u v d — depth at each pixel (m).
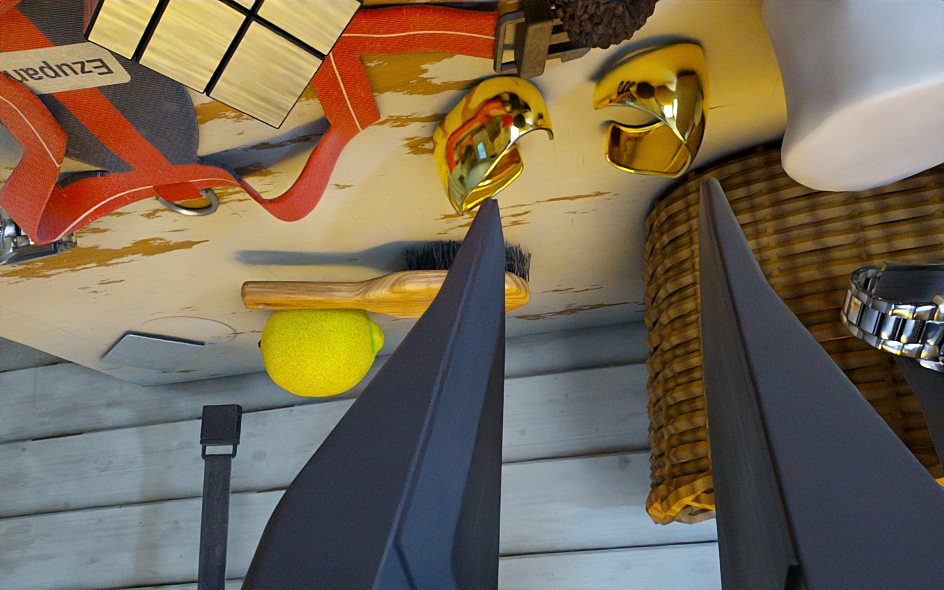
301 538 0.088
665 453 0.388
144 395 0.769
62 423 0.784
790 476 0.081
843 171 0.254
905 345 0.258
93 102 0.309
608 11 0.227
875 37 0.220
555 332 0.691
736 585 0.109
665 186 0.423
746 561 0.099
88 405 0.780
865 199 0.357
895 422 0.320
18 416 0.796
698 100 0.298
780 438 0.084
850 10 0.227
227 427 0.594
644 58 0.299
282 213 0.350
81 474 0.759
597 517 0.639
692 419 0.367
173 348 0.628
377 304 0.477
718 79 0.330
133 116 0.320
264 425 0.727
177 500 0.725
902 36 0.216
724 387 0.108
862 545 0.073
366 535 0.086
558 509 0.647
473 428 0.118
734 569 0.110
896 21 0.218
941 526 0.073
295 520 0.090
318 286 0.463
